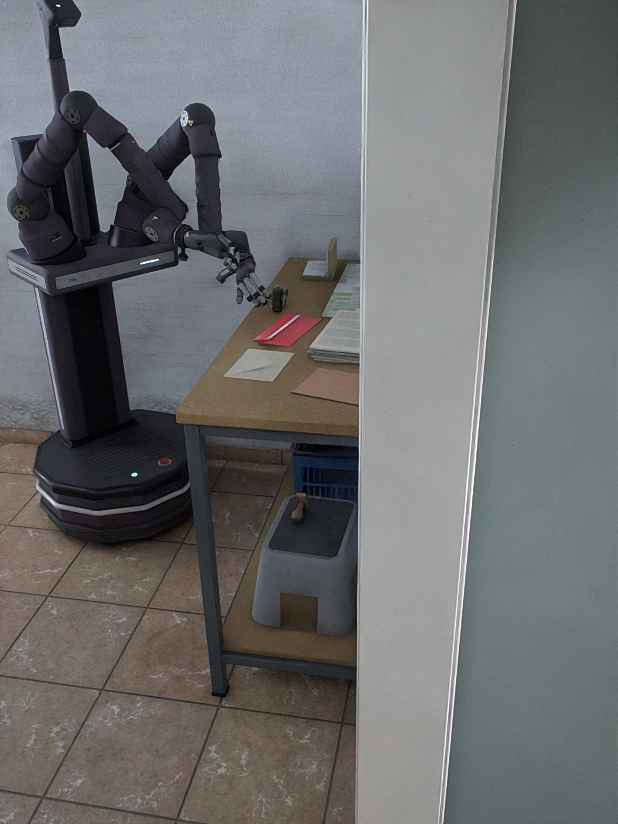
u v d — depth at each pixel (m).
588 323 1.042
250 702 2.116
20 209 2.240
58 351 2.703
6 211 2.928
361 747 1.175
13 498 3.023
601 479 1.143
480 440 1.151
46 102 2.713
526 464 1.155
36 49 2.637
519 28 0.900
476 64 0.727
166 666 2.237
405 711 1.124
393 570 1.013
